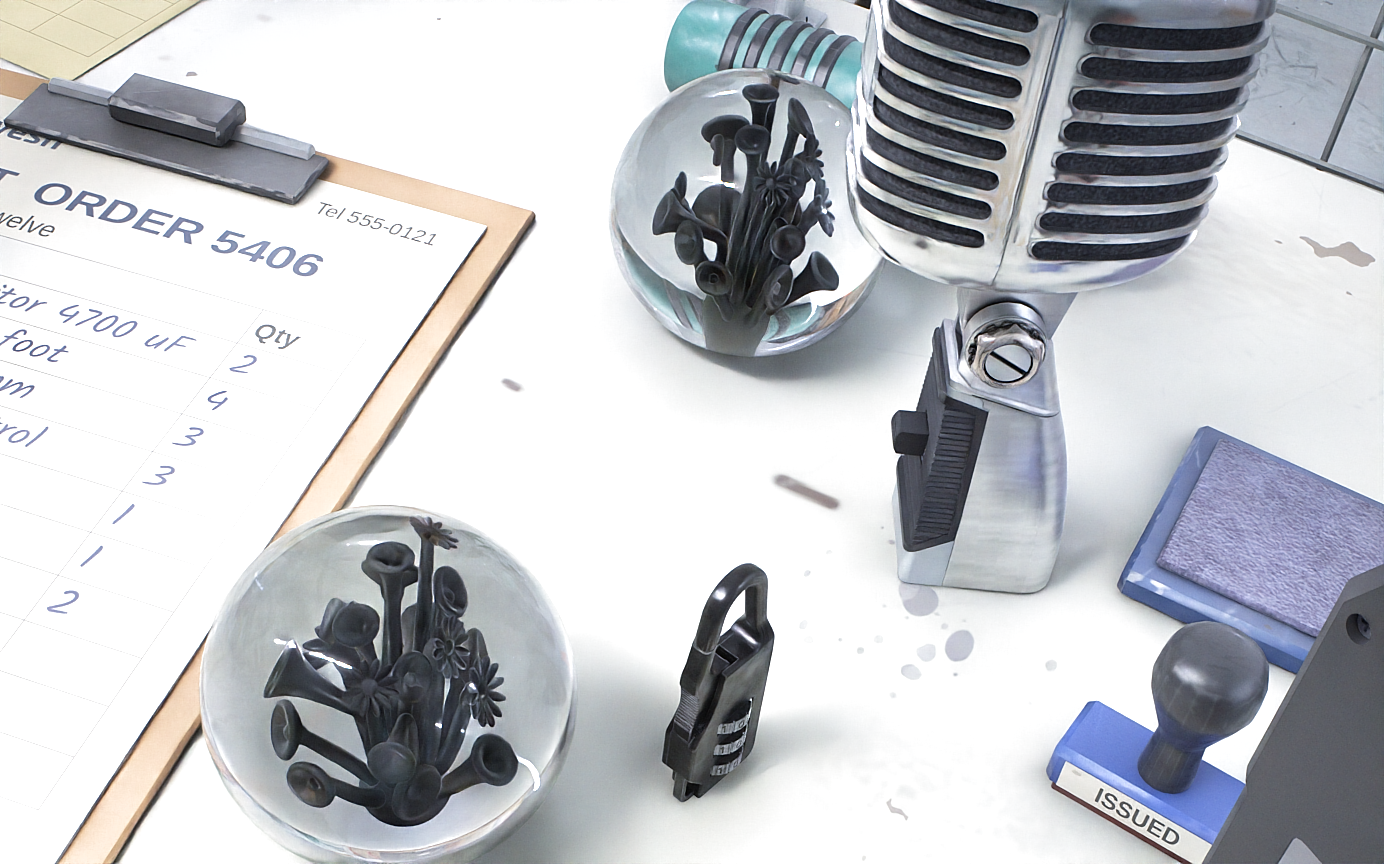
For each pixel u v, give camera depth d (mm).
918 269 387
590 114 580
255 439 466
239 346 487
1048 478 443
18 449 454
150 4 588
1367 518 494
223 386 477
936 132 359
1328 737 292
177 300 495
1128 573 473
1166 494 494
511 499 471
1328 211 604
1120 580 476
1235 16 336
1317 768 297
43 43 568
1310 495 496
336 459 467
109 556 437
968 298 411
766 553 471
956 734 443
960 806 430
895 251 384
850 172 386
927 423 450
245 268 506
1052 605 473
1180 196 371
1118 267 381
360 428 475
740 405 504
